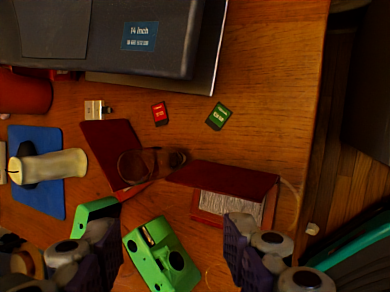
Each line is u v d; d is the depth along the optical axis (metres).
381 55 0.323
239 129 0.292
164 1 0.164
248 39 0.274
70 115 0.437
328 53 0.859
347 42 0.826
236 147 0.296
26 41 0.248
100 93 0.395
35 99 0.427
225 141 0.302
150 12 0.171
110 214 0.381
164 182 0.354
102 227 0.096
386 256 0.647
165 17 0.166
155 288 0.303
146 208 0.376
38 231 0.544
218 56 0.289
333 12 0.700
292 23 0.250
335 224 0.916
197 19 0.161
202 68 0.299
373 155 0.266
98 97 0.398
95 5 0.196
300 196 0.268
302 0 0.242
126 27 0.182
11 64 0.273
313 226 0.925
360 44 0.588
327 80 0.874
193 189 0.324
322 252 0.798
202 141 0.317
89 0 0.198
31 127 0.501
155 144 0.354
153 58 0.174
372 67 0.363
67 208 0.474
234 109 0.292
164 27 0.167
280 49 0.259
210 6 0.284
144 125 0.359
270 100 0.271
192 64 0.170
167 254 0.319
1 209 0.625
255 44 0.271
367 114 0.343
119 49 0.188
